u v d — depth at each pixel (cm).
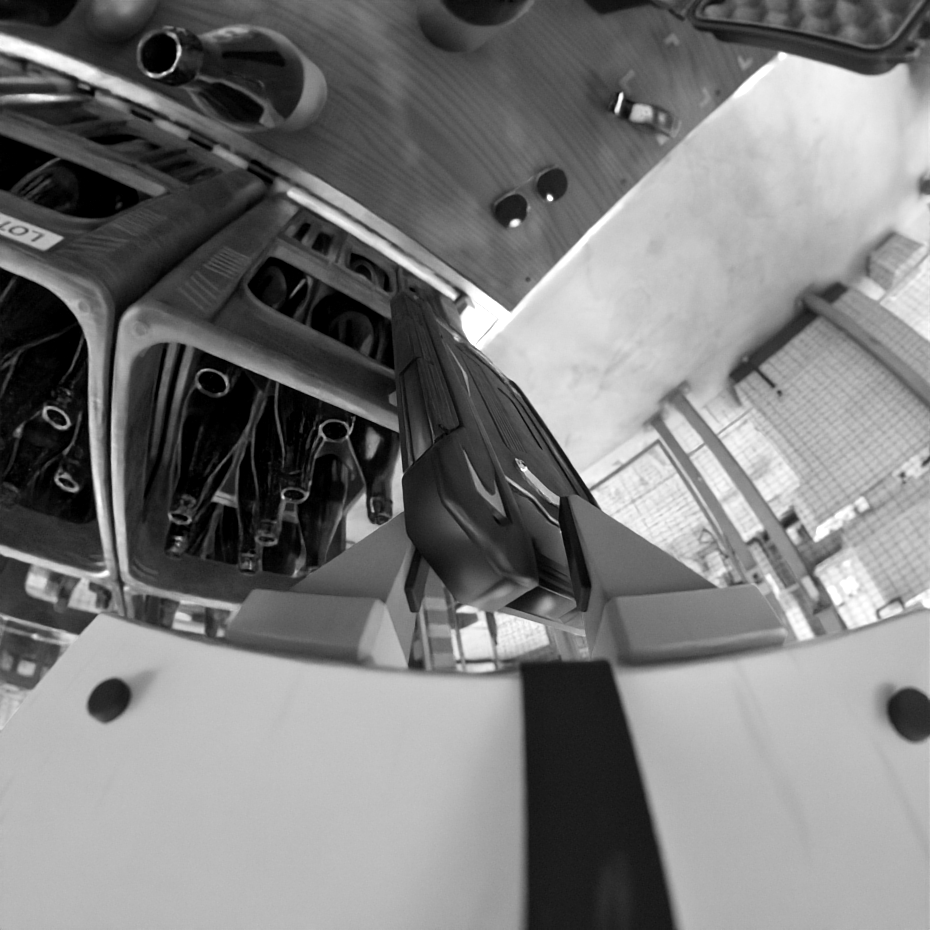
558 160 38.7
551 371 149.0
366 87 29.1
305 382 19.1
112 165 17.0
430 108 32.1
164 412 37.1
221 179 26.6
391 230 43.3
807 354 135.1
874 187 85.5
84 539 31.5
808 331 136.0
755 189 92.9
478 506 7.1
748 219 102.3
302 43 23.7
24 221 10.5
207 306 16.4
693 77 29.5
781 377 144.2
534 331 132.2
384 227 42.8
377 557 7.2
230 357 16.8
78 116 17.2
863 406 110.3
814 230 104.9
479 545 6.7
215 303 17.0
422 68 28.4
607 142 37.0
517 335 132.4
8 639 110.3
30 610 41.6
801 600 109.1
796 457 125.1
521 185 39.9
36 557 26.3
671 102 32.5
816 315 134.7
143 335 14.4
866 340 105.0
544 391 157.2
